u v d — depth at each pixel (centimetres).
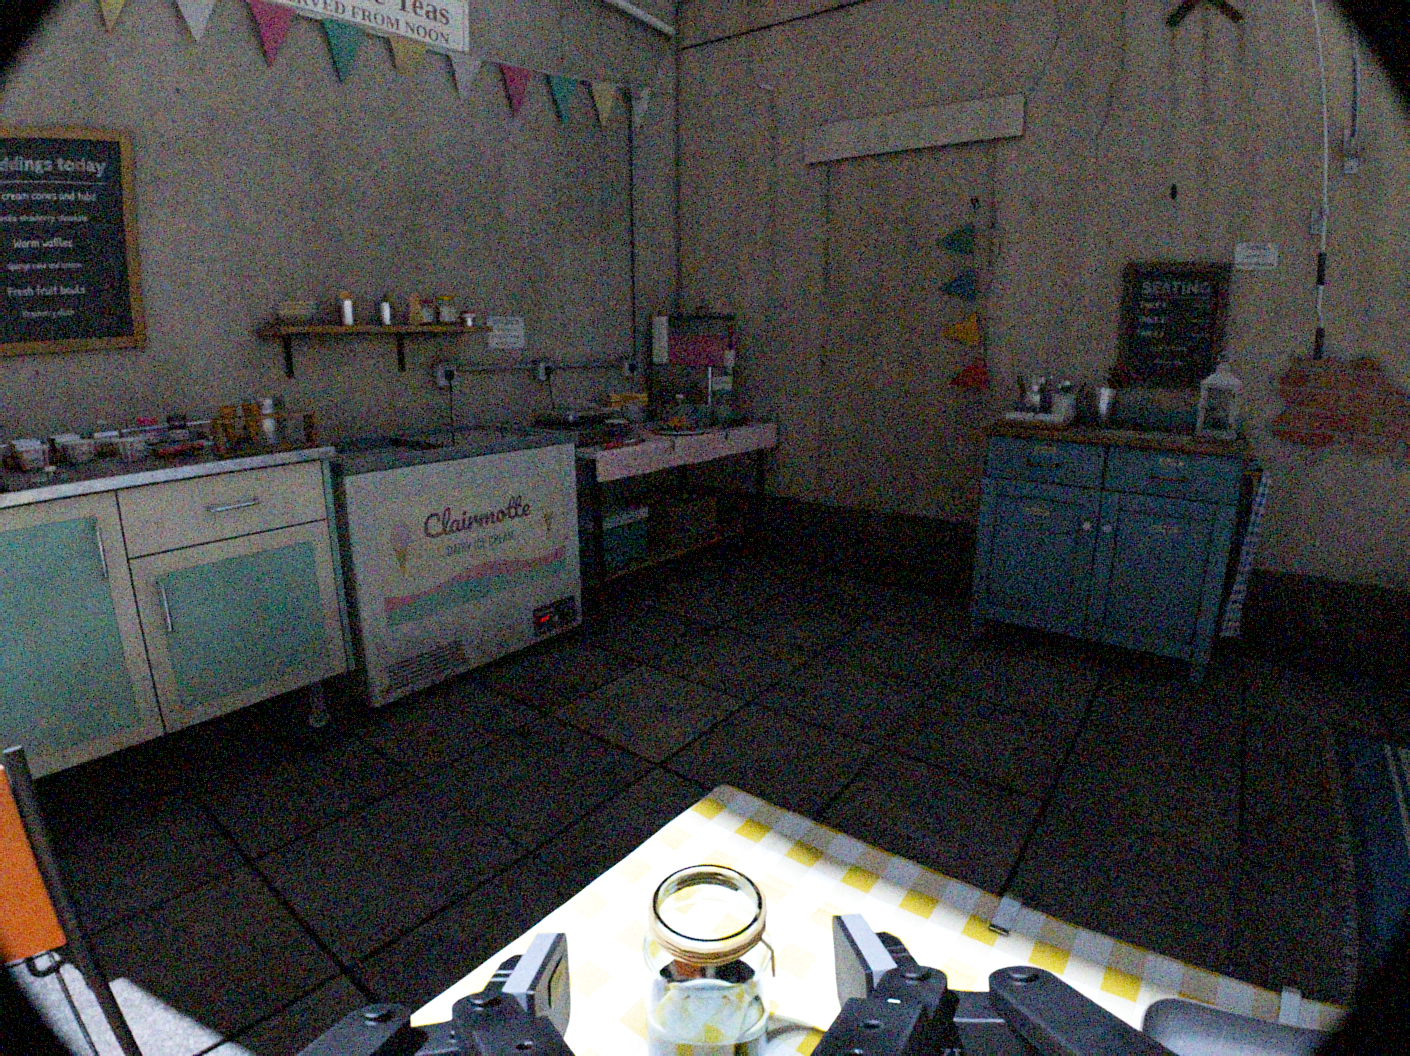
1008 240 289.4
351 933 137.6
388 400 272.3
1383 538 226.0
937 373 318.9
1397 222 204.4
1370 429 223.4
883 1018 10.1
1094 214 267.3
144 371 204.2
